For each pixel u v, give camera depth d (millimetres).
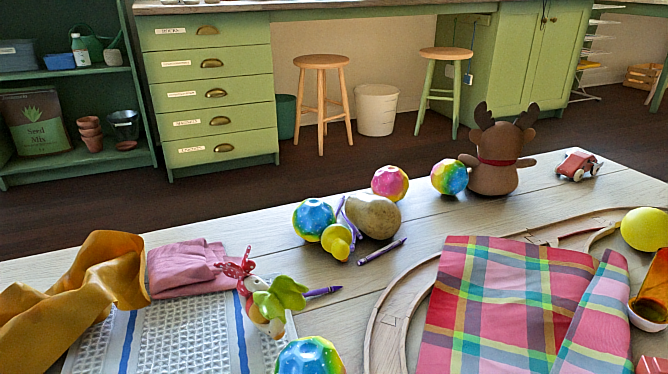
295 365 373
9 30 2012
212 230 675
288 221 698
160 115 1880
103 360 446
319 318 502
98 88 2260
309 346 386
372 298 532
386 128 2585
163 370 434
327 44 2645
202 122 1964
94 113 2305
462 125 2782
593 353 443
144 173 2153
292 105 2492
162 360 446
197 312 508
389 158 2301
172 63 1806
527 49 2517
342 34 2653
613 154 2328
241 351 455
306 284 557
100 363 443
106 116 2335
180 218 1756
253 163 2222
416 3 2092
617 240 642
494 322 491
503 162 724
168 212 1801
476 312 507
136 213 1795
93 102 2280
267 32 1899
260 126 2081
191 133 1967
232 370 433
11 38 2028
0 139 2035
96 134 2116
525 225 682
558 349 455
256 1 1940
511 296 517
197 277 528
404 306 511
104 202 1884
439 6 2194
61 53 1950
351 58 2746
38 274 580
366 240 647
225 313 506
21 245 1590
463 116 2779
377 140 2547
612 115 2948
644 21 3619
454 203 748
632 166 2185
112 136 2363
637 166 2184
